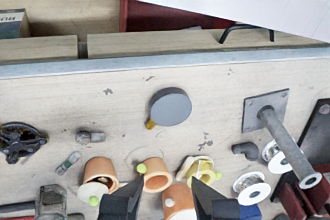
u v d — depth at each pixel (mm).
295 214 672
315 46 569
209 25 1223
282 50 508
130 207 228
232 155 614
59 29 1104
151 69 445
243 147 582
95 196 502
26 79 410
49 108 448
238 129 568
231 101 519
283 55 496
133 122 501
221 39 543
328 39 436
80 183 568
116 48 511
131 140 525
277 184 722
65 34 1121
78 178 558
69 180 556
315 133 610
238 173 659
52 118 460
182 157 583
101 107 467
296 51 509
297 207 663
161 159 566
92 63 439
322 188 648
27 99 430
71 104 452
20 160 500
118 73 436
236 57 479
